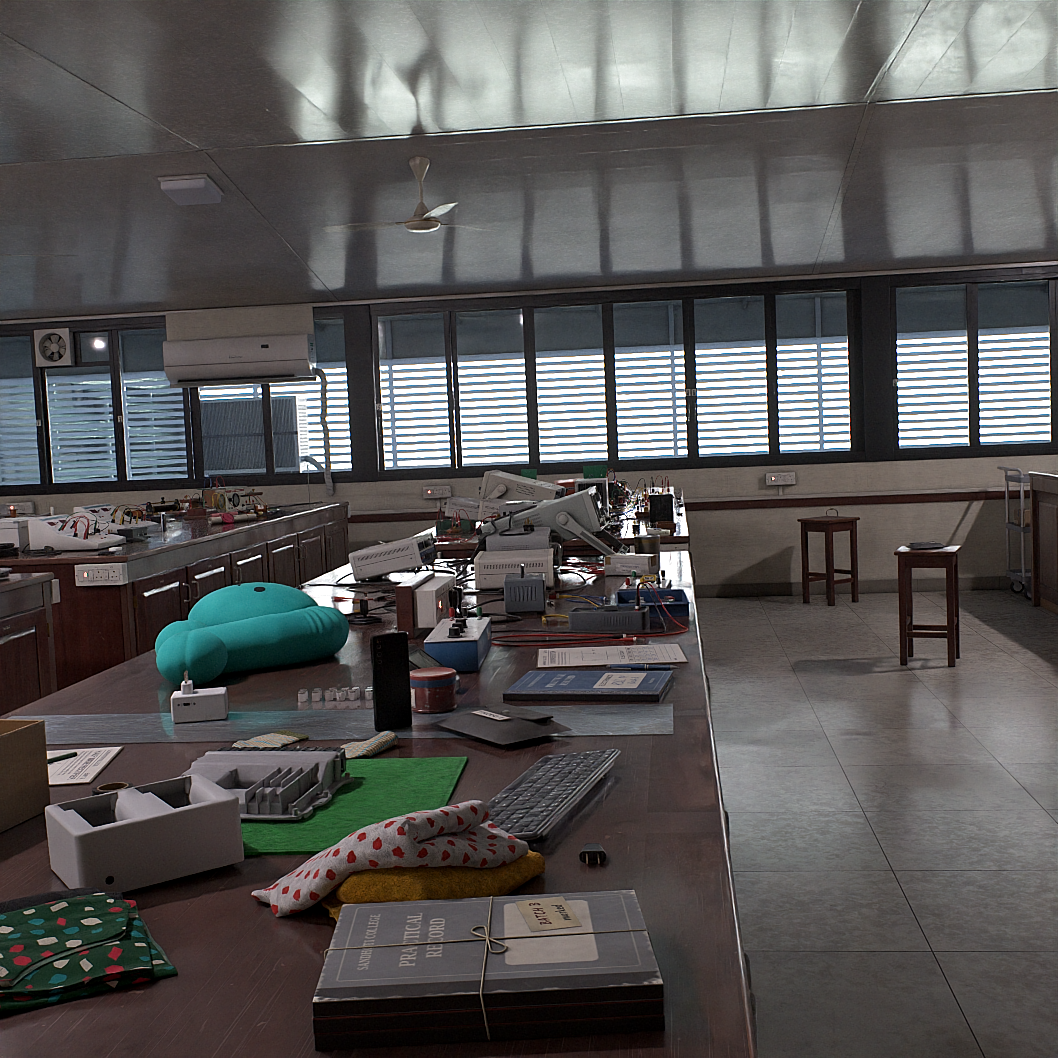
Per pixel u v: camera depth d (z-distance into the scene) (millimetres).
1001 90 6752
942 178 7958
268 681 2567
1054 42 5902
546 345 11208
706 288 9894
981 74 6410
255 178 7735
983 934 3393
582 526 4444
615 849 1459
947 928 3443
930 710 5957
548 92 6389
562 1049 996
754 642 7973
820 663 7203
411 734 2056
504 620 3213
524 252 9157
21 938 1204
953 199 8312
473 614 3362
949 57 6076
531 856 1376
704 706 2169
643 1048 991
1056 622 8218
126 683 2613
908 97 6814
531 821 1501
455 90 6275
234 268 9372
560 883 1358
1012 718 5734
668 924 1234
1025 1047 2785
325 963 1081
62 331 10488
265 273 9498
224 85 6007
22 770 1668
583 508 4439
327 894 1344
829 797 4670
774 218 8586
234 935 1255
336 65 5764
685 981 1107
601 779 1750
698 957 1155
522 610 3322
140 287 9765
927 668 6931
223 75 5843
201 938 1251
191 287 9790
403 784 1754
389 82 6080
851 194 8189
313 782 1709
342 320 11272
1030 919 3479
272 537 7794
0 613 4674
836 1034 2881
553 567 4043
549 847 1476
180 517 8432
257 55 5562
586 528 4443
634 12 5206
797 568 9984
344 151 7373
